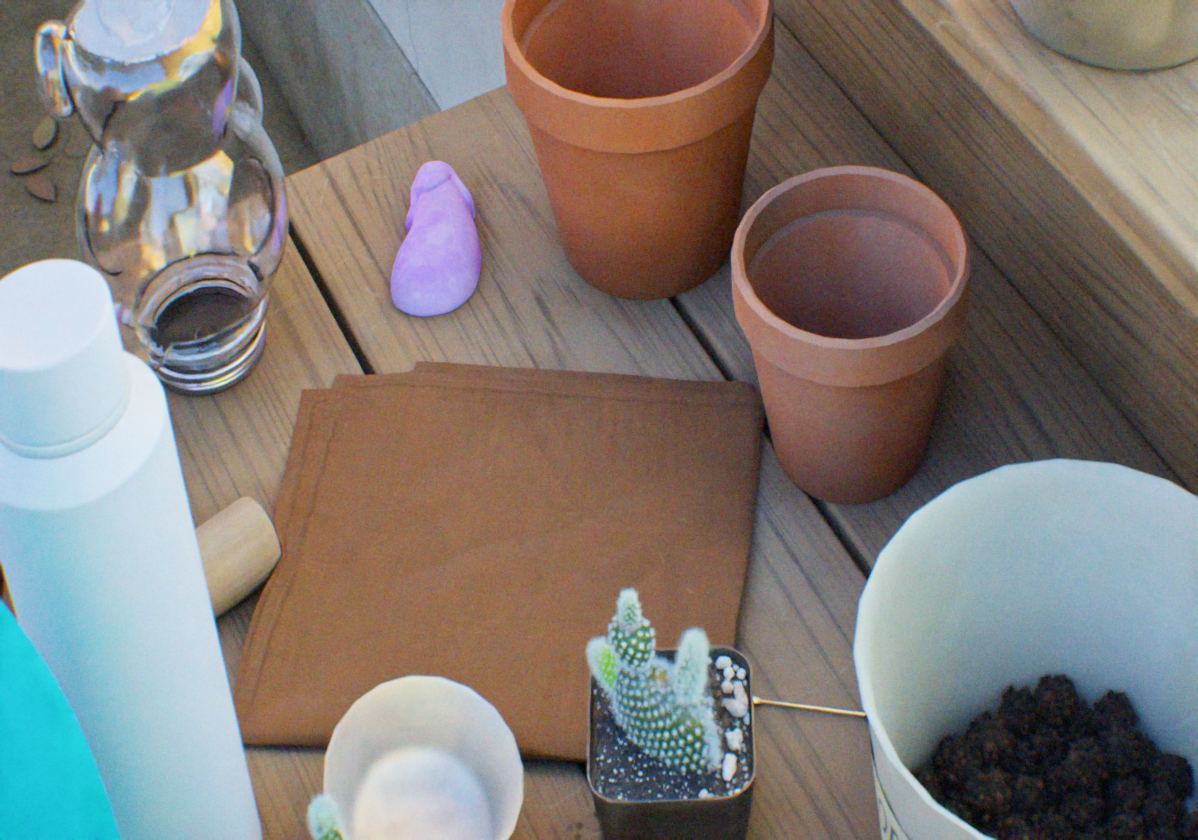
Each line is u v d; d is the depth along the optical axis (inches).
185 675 30.52
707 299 42.22
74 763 27.44
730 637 36.23
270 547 37.49
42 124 102.49
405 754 34.61
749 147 42.24
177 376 41.14
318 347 42.09
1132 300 38.20
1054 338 40.89
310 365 41.78
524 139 45.79
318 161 99.45
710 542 37.93
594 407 40.23
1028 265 41.21
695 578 37.42
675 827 32.08
